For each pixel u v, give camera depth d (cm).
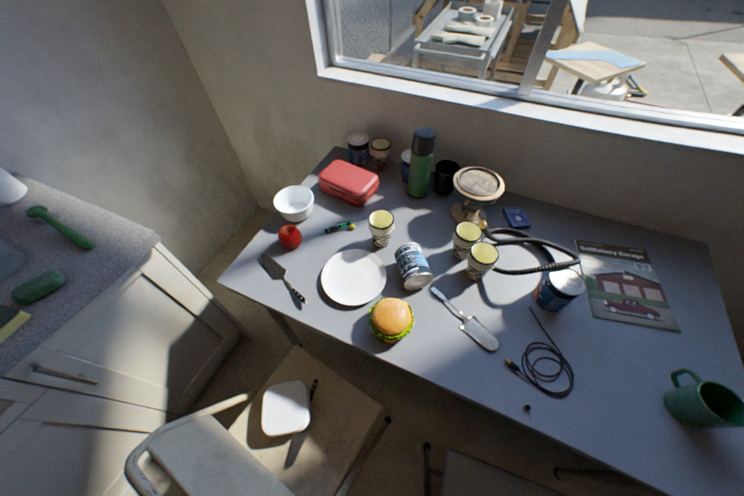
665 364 75.3
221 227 186.9
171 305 101.5
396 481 119.2
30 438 77.0
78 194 115.1
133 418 101.9
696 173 87.0
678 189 91.9
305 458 88.6
